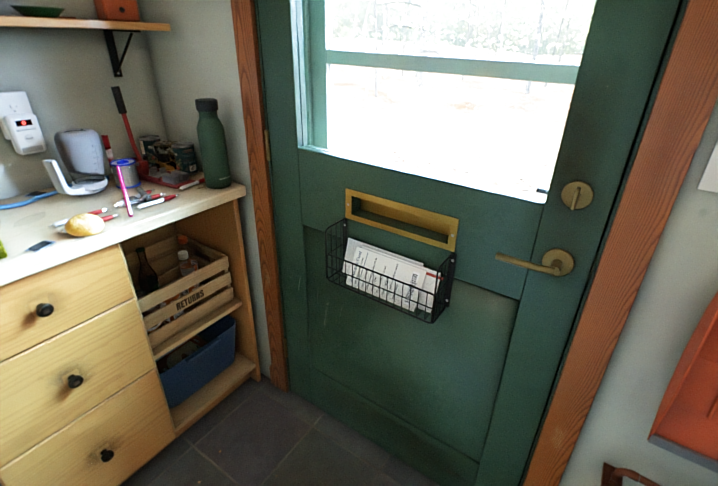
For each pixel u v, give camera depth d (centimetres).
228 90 117.8
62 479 103.6
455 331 104.1
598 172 71.3
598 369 83.2
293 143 110.9
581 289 80.8
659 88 61.1
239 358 164.5
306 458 137.9
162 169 128.6
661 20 59.3
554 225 79.1
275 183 121.3
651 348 77.3
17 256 83.4
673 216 67.4
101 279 98.2
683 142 61.7
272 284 139.1
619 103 65.9
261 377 169.5
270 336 152.8
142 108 135.6
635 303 75.9
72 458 104.4
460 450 119.9
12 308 84.1
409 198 96.0
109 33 120.8
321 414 154.1
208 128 113.9
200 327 136.0
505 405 102.8
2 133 106.7
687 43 57.4
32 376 90.9
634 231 70.0
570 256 78.9
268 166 119.7
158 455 137.1
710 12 54.9
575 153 72.3
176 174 124.9
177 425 135.9
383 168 97.0
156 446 127.2
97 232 93.2
